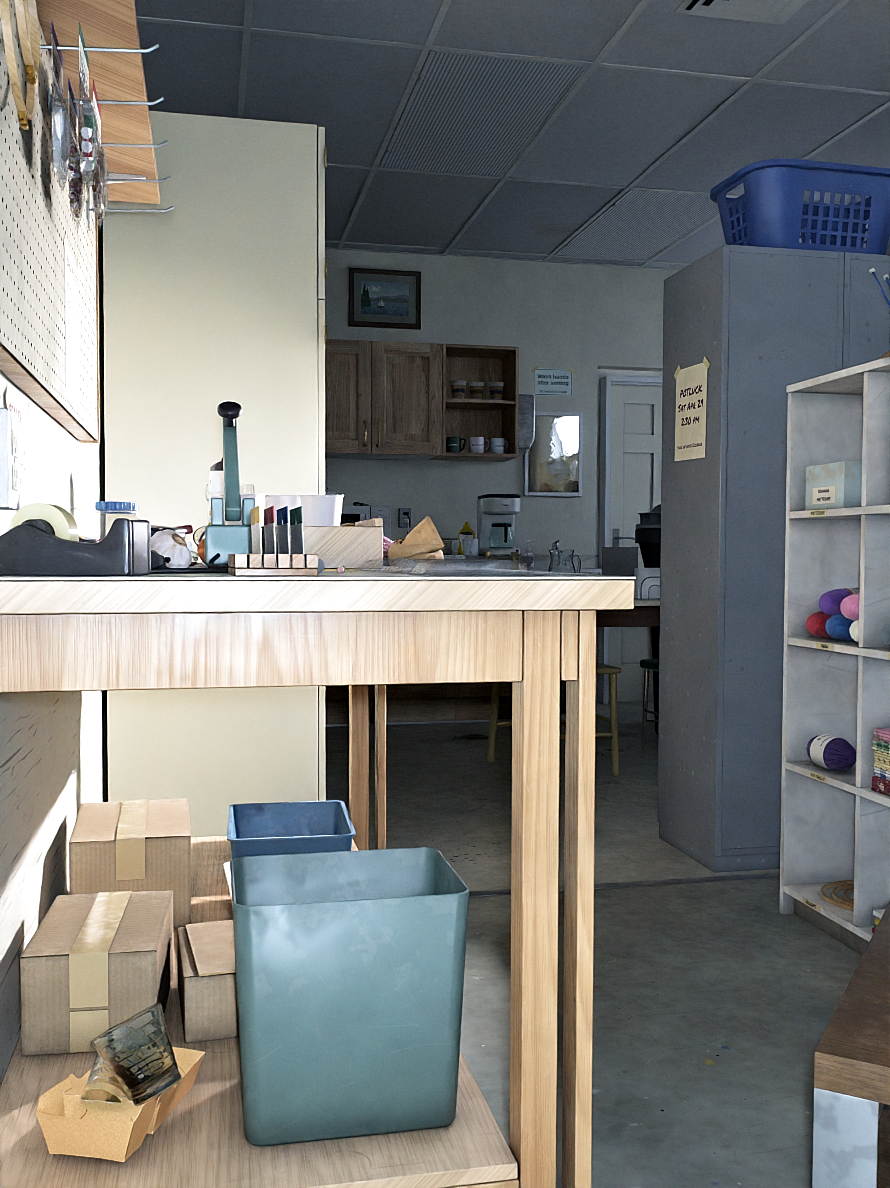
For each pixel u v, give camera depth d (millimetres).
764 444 3170
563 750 5185
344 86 4118
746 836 3210
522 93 4166
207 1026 1455
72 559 1070
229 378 2857
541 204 5503
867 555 2474
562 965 2476
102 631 1058
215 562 1503
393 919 1202
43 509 1093
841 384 2649
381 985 1205
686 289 3361
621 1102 1858
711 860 3218
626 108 4312
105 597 1028
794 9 3478
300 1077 1195
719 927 2732
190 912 1900
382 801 2543
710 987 2353
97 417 2346
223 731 2891
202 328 2838
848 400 2809
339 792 4258
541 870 1159
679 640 3424
